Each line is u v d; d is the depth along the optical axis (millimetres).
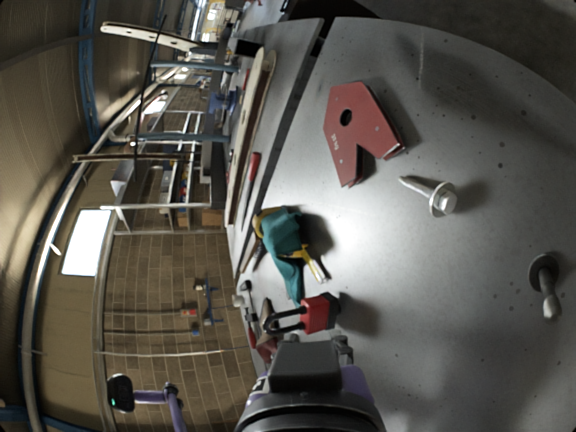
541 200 61
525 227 73
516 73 55
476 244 113
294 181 410
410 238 176
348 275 261
